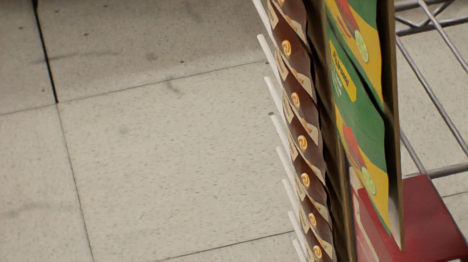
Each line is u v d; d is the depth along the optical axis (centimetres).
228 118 133.7
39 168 130.0
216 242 119.4
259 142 130.2
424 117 131.1
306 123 60.2
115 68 142.5
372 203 51.9
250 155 128.8
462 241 53.4
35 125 135.6
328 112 59.2
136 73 141.4
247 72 139.8
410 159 126.2
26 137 134.2
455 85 134.8
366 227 57.2
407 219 54.7
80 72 142.4
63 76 142.1
